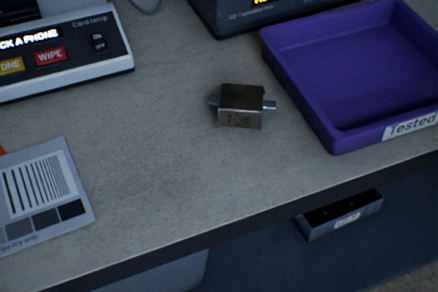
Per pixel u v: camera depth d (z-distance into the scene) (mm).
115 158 578
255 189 552
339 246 1265
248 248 1260
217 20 684
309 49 696
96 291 975
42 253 502
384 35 716
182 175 563
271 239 1276
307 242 1271
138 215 530
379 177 580
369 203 1272
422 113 570
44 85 626
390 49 697
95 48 639
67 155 576
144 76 665
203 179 560
